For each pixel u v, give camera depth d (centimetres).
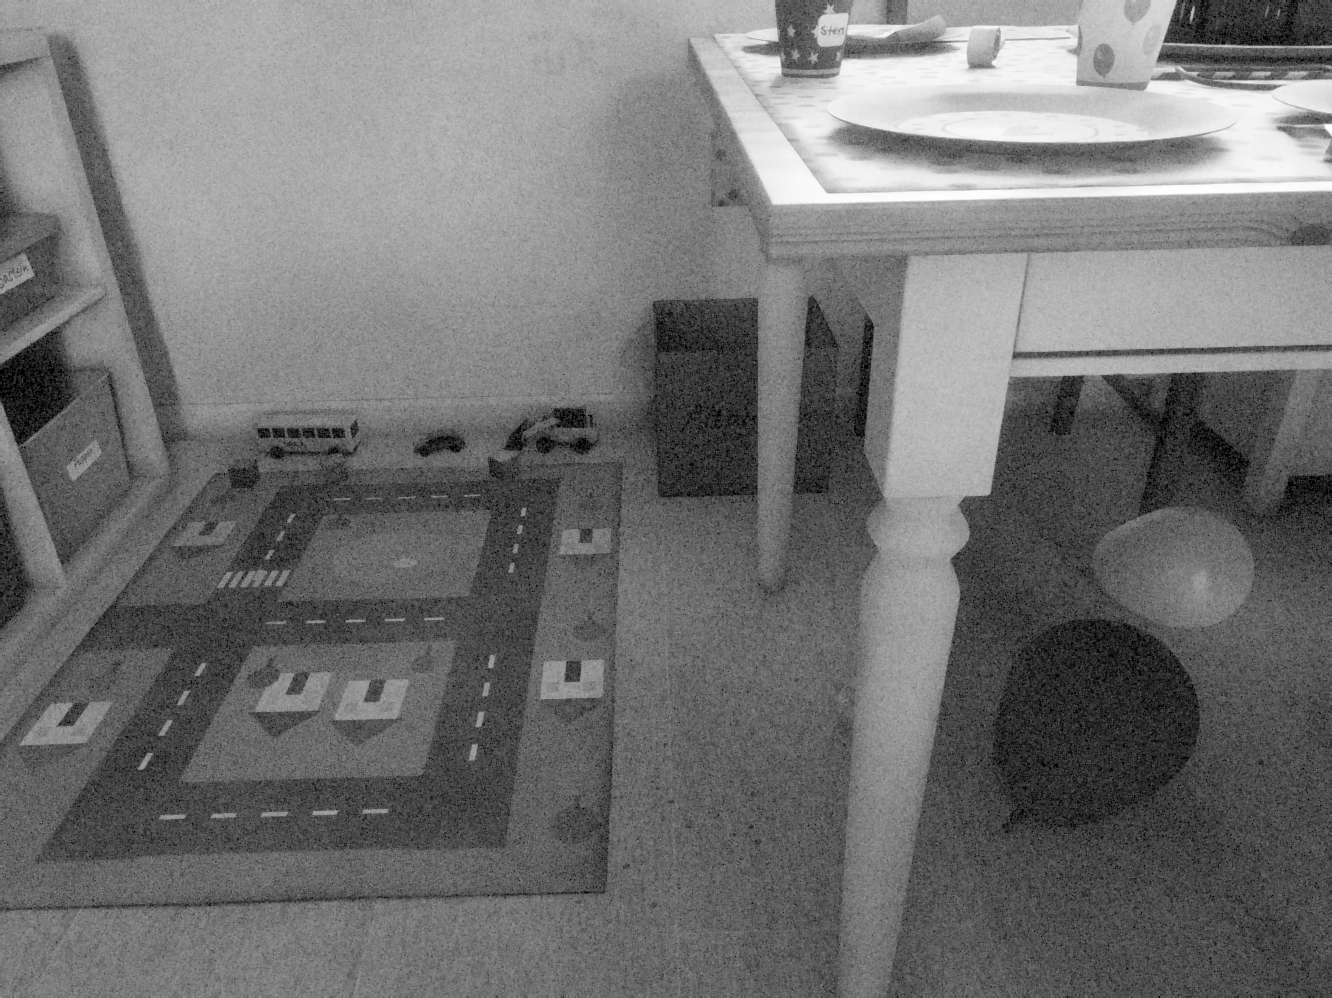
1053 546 160.2
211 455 195.1
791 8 83.1
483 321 191.5
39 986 95.6
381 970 96.4
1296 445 160.5
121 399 172.0
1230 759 118.4
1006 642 138.8
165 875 106.2
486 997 93.7
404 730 125.1
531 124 174.4
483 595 150.6
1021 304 56.5
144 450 176.7
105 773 119.6
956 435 59.4
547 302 190.0
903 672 68.3
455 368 196.0
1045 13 167.5
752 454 172.8
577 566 157.0
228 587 153.9
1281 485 164.0
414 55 168.8
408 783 117.2
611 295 189.5
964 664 134.8
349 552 162.0
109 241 182.8
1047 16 167.7
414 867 106.5
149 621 146.5
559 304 190.2
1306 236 47.0
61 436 152.7
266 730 125.6
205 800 115.5
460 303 189.7
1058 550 159.1
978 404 58.4
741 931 99.3
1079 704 103.6
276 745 123.2
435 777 117.9
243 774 119.0
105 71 169.1
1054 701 105.0
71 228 157.8
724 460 173.3
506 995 93.8
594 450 193.6
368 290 188.2
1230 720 124.3
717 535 165.2
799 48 84.5
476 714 127.4
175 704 130.3
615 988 94.2
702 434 170.9
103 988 95.3
